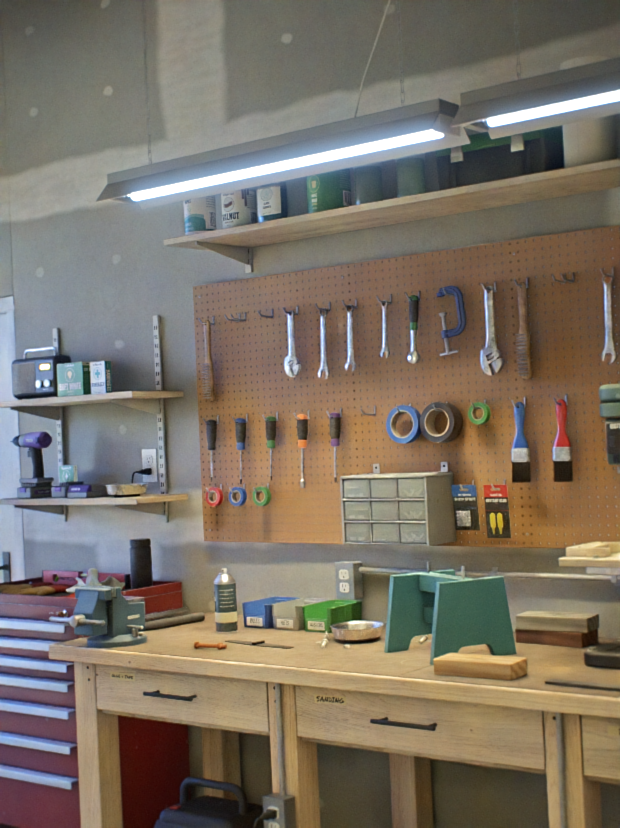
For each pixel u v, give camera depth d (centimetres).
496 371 362.7
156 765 431.5
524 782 367.8
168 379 450.8
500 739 298.3
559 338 356.3
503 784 372.0
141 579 440.8
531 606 365.6
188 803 393.9
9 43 499.8
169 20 447.9
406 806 379.2
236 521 429.3
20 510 500.1
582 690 283.2
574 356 353.6
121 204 463.7
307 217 376.7
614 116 330.2
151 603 433.1
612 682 290.4
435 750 309.2
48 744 414.4
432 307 381.3
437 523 369.6
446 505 373.8
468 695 295.2
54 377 459.4
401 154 350.9
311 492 409.9
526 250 364.9
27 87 493.8
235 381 428.6
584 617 338.2
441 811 385.0
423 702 311.0
